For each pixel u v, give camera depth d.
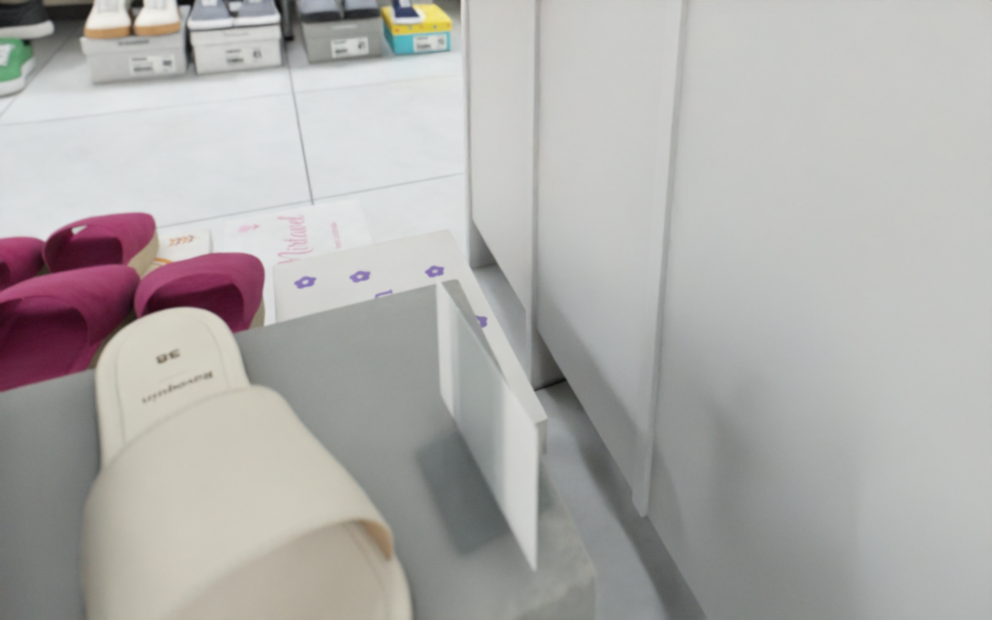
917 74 0.300
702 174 0.460
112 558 0.221
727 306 0.448
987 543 0.289
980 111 0.274
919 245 0.307
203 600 0.241
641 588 0.611
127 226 0.803
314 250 0.897
